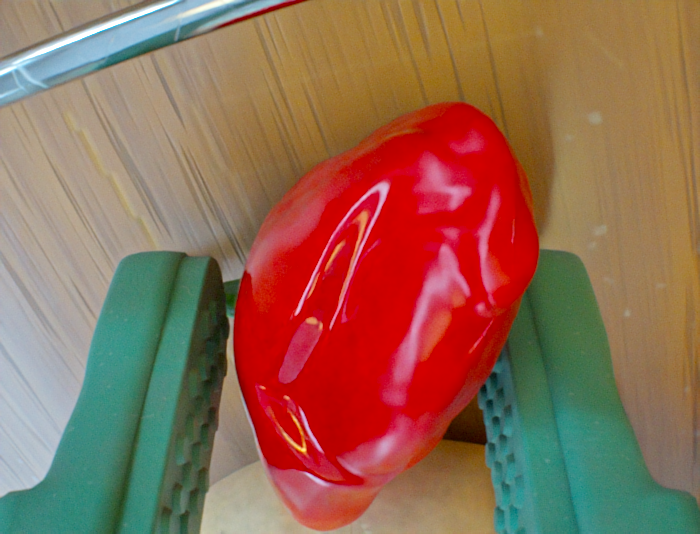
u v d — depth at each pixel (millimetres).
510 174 65
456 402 71
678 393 123
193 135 101
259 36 93
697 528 63
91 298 118
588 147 99
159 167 104
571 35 91
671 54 91
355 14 91
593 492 66
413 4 90
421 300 66
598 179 101
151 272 89
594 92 94
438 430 83
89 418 73
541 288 87
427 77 95
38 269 115
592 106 96
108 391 76
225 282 107
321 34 92
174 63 95
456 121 70
